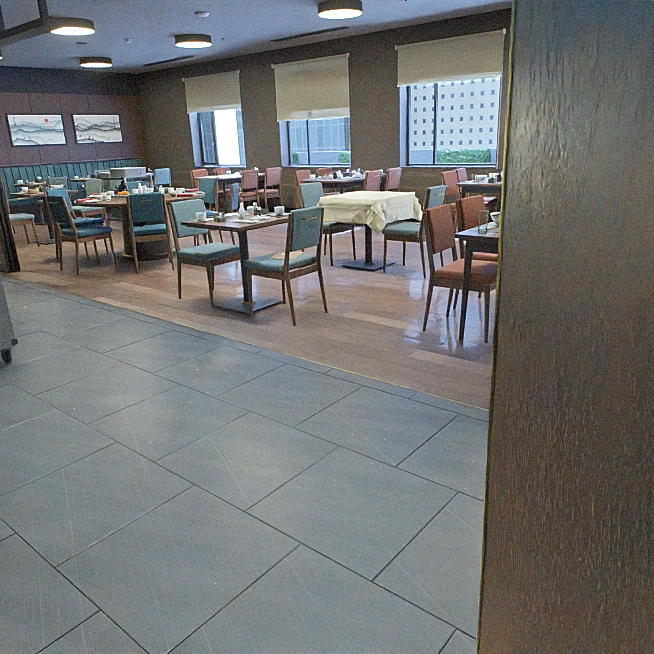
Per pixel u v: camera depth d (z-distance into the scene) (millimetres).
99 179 8996
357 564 1909
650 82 559
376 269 5997
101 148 12323
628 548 701
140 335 4279
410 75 8502
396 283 5452
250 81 10586
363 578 1847
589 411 686
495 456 788
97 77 11992
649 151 575
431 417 2870
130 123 12741
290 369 3538
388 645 1602
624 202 602
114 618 1731
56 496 2350
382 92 8897
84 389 3373
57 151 11619
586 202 625
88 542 2069
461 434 2698
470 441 2634
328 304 4865
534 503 768
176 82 11905
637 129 576
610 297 636
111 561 1969
